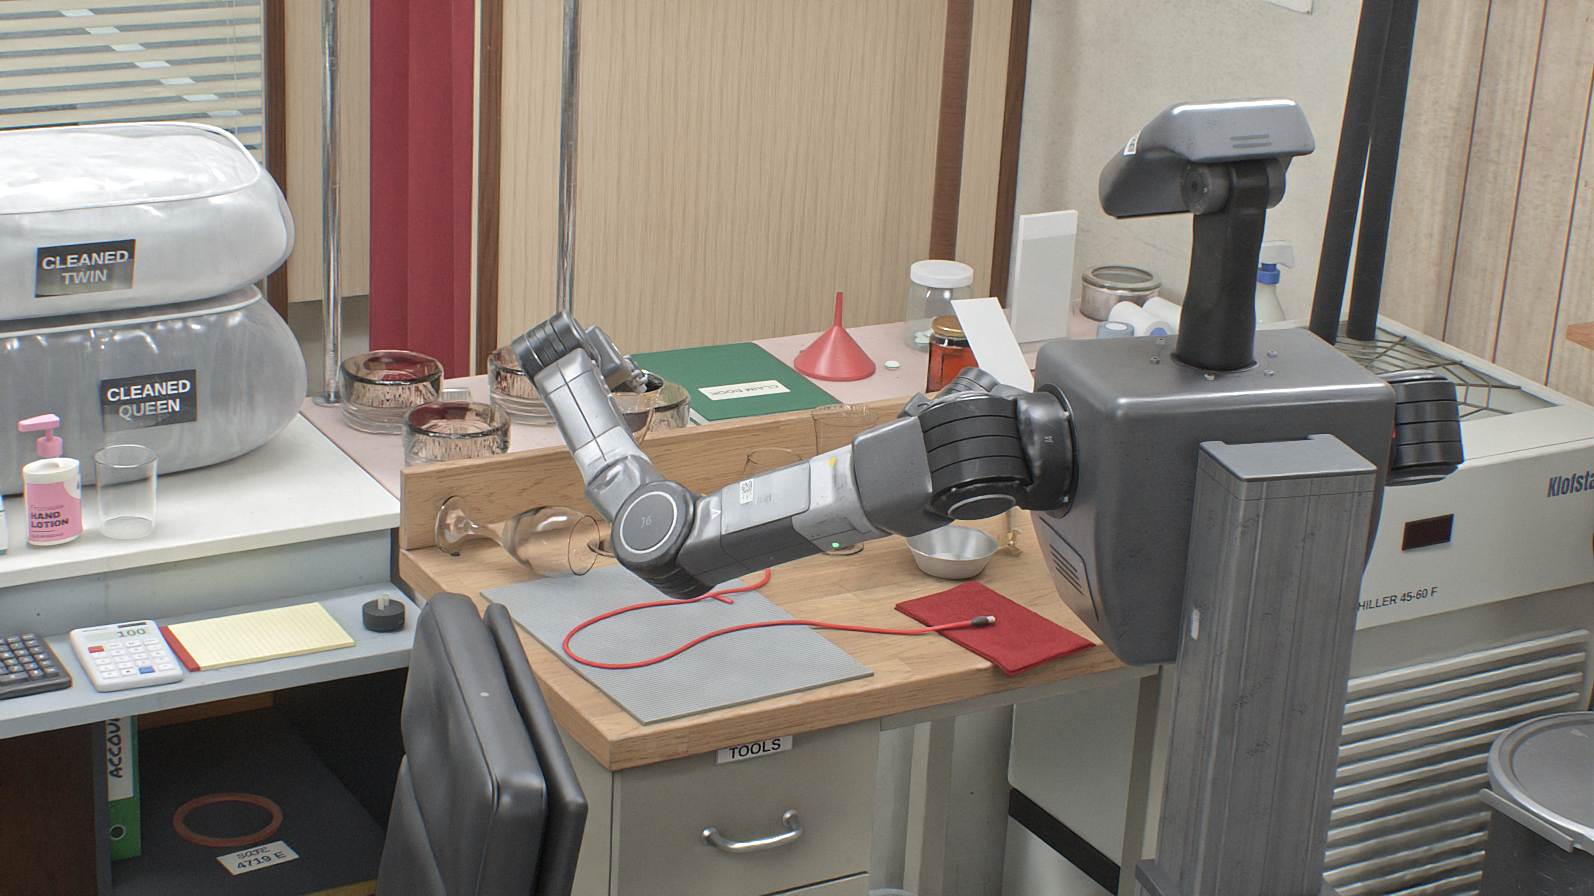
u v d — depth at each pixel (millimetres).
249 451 3751
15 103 5042
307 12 5177
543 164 4444
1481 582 3610
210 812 3735
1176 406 2549
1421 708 3648
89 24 5059
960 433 2594
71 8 5029
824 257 4763
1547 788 3466
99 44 5076
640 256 4586
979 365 3980
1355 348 4128
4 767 3738
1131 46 4573
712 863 3087
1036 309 4331
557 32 4381
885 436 2636
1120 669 3297
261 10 5145
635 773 2995
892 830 4050
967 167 4847
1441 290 4021
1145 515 2576
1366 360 4131
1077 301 4567
